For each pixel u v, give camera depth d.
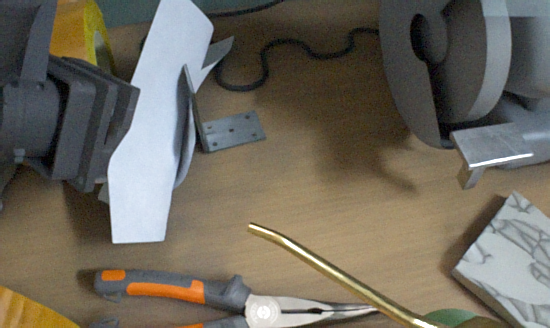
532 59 0.320
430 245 0.375
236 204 0.398
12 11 0.169
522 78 0.338
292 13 0.568
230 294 0.325
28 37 0.217
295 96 0.477
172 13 0.341
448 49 0.331
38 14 0.214
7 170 0.395
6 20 0.170
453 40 0.322
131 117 0.264
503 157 0.305
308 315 0.327
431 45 0.350
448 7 0.317
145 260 0.364
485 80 0.294
